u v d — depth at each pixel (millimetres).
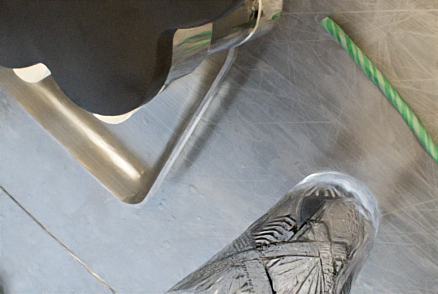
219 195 464
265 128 418
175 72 180
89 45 169
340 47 366
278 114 408
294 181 422
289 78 393
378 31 348
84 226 569
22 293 688
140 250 538
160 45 158
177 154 435
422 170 366
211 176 461
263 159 429
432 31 330
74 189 556
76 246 589
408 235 389
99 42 167
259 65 402
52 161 558
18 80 522
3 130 584
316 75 382
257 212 450
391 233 395
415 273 396
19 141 576
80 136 507
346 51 358
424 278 394
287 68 391
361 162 388
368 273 417
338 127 388
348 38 356
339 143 392
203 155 457
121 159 501
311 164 409
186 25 149
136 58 162
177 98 448
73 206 567
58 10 171
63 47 175
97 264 582
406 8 333
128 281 566
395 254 400
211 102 434
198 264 505
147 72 161
